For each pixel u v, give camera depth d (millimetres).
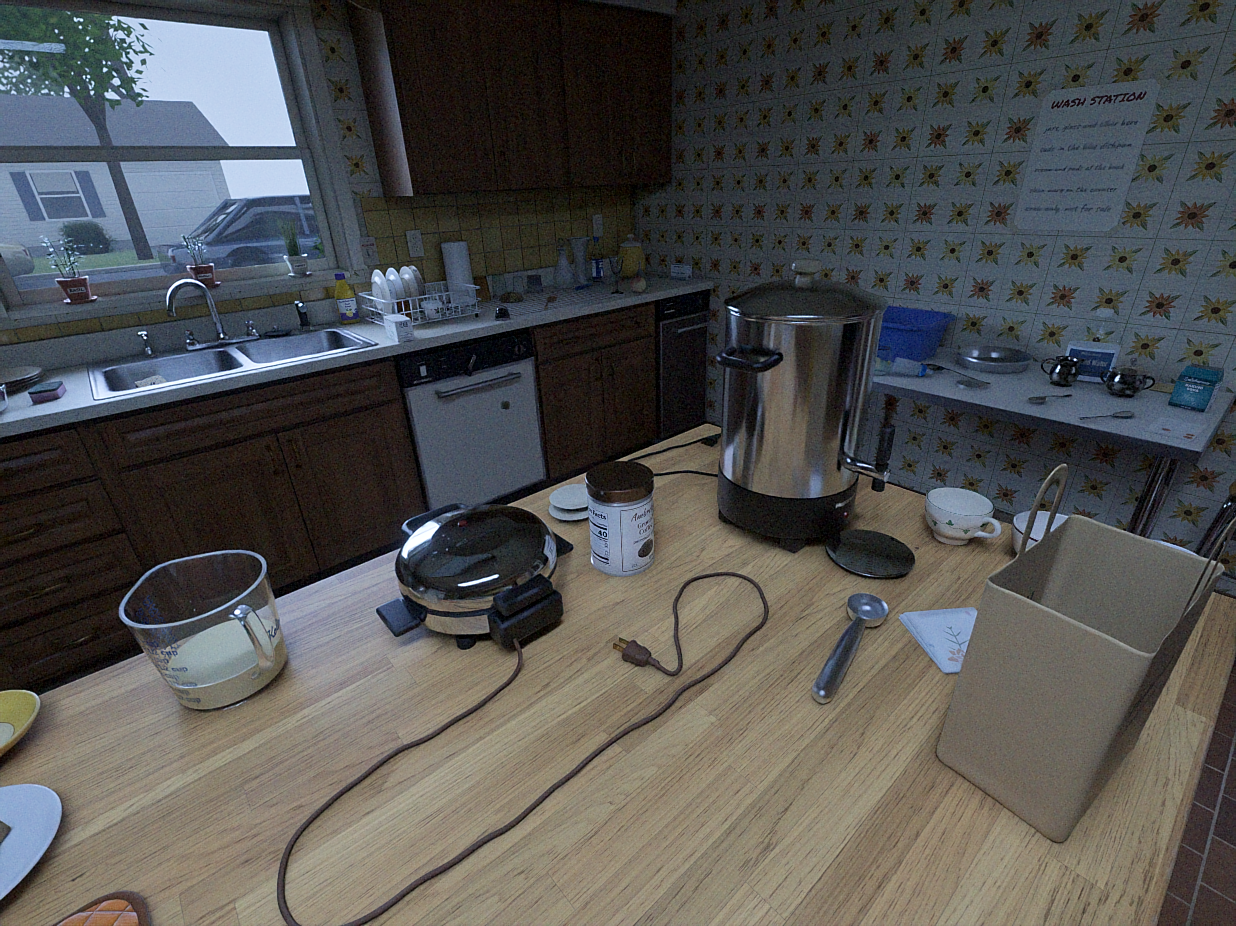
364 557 2487
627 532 809
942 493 913
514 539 746
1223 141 1680
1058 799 474
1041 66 1921
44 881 493
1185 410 1705
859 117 2386
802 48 2467
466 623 697
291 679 688
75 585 1793
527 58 2464
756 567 848
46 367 2020
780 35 2518
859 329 734
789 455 804
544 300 2858
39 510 1683
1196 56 1667
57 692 684
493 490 2698
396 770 574
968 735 526
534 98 2538
